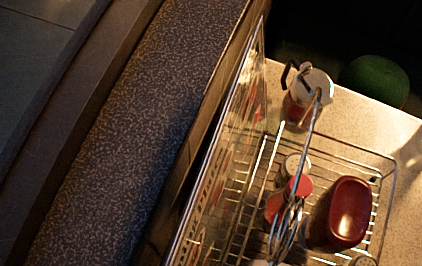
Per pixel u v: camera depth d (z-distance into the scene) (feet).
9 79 5.189
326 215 1.516
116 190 1.521
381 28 3.636
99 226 1.468
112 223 1.475
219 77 2.220
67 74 1.550
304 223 1.958
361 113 2.441
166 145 1.595
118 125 1.618
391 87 3.195
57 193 1.506
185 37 1.783
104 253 1.432
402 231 2.178
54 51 5.371
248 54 1.372
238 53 2.597
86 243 1.442
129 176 1.544
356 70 3.368
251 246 2.126
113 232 1.463
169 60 1.736
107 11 1.669
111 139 1.595
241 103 1.461
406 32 3.541
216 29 1.805
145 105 1.655
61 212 1.479
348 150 2.348
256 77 1.609
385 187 2.272
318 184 2.265
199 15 1.831
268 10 3.395
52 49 5.382
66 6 5.665
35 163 1.412
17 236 1.314
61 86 1.530
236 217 2.181
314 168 2.299
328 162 2.316
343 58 3.712
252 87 1.582
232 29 1.809
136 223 1.479
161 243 2.443
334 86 2.501
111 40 1.614
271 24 4.213
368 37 3.826
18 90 5.133
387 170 2.311
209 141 2.857
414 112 3.539
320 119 2.413
